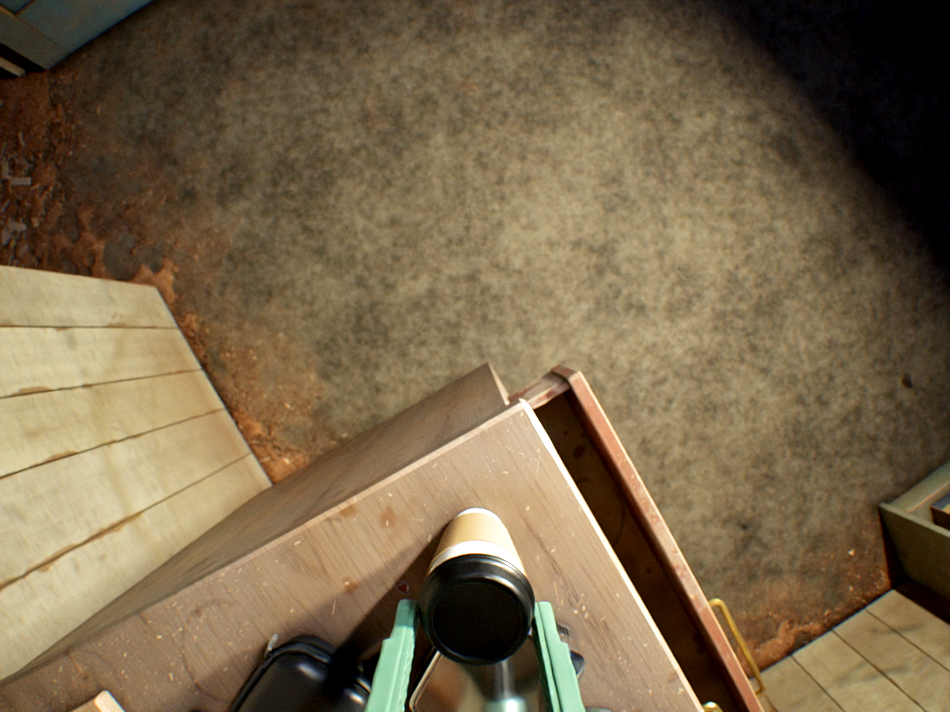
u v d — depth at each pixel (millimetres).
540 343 1181
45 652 485
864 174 1130
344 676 316
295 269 1180
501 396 483
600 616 338
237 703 320
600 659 340
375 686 190
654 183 1146
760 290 1159
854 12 1096
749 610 1222
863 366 1167
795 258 1151
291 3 1129
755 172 1137
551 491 331
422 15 1126
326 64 1140
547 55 1128
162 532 794
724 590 1219
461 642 231
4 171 1171
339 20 1131
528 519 333
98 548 659
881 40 1099
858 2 1093
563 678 196
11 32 968
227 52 1142
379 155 1155
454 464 331
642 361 1179
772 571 1213
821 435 1183
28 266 1194
